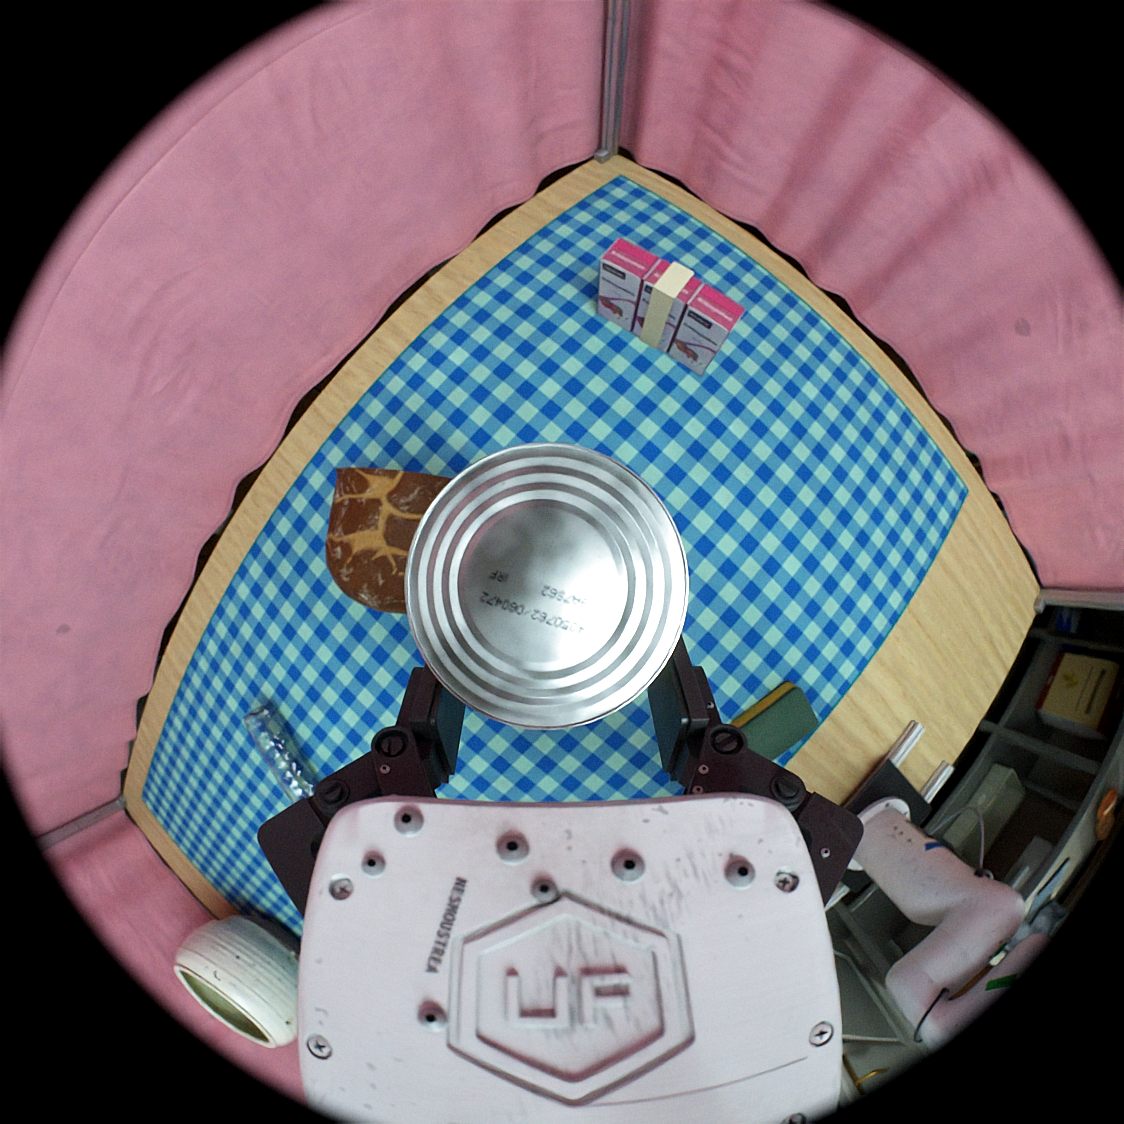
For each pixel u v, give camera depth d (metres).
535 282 0.502
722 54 0.237
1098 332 0.160
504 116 0.333
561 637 0.113
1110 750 0.512
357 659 0.500
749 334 0.498
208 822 0.501
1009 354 0.309
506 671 0.114
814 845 0.085
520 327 0.502
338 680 0.500
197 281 0.240
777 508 0.496
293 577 0.502
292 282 0.337
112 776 0.479
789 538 0.496
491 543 0.118
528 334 0.502
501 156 0.400
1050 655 1.114
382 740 0.106
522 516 0.117
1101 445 0.240
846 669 0.493
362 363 0.505
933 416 0.495
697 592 0.496
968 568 0.492
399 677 0.499
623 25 0.239
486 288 0.503
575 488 0.117
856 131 0.239
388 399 0.503
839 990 0.822
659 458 0.498
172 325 0.251
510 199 0.490
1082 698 0.850
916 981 0.186
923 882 0.298
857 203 0.330
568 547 0.115
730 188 0.446
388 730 0.107
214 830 0.501
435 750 0.114
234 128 0.141
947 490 0.493
